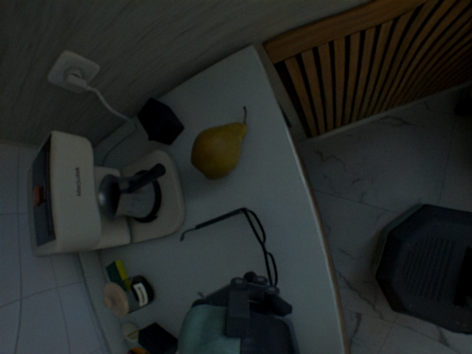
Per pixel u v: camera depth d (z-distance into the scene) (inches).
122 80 15.21
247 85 14.47
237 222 14.01
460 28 16.23
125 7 9.14
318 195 44.56
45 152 9.11
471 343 28.95
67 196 8.66
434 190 33.31
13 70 9.87
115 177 13.25
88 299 18.09
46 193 8.55
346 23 13.47
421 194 34.63
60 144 8.93
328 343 10.55
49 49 9.50
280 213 12.84
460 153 31.31
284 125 13.21
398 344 32.81
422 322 31.53
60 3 7.76
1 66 9.53
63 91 13.26
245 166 14.08
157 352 13.82
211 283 14.49
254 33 14.26
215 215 14.76
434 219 26.00
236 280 8.13
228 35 13.96
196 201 15.52
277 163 13.17
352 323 37.82
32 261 14.33
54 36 8.95
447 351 29.92
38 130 15.96
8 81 10.37
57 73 11.03
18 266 13.31
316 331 11.03
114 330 18.24
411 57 18.86
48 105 13.76
